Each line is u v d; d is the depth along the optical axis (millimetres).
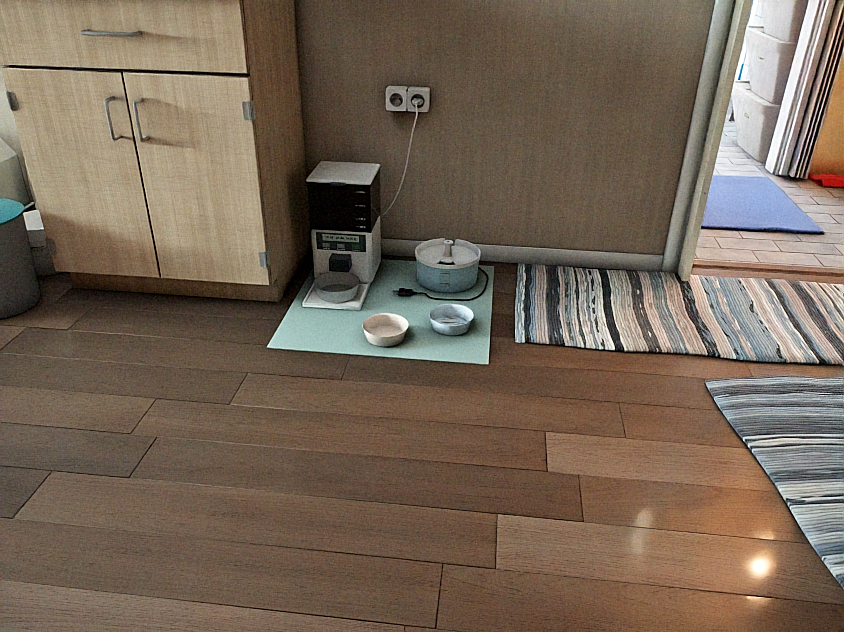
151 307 2012
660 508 1350
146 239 1925
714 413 1613
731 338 1884
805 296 2103
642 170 2111
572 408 1622
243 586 1180
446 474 1424
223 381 1697
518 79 2025
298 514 1323
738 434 1548
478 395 1661
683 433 1548
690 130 2027
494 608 1149
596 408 1623
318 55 2058
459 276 2080
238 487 1384
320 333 1893
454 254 2151
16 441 1495
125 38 1663
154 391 1658
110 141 1796
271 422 1563
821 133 3044
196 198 1847
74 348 1818
